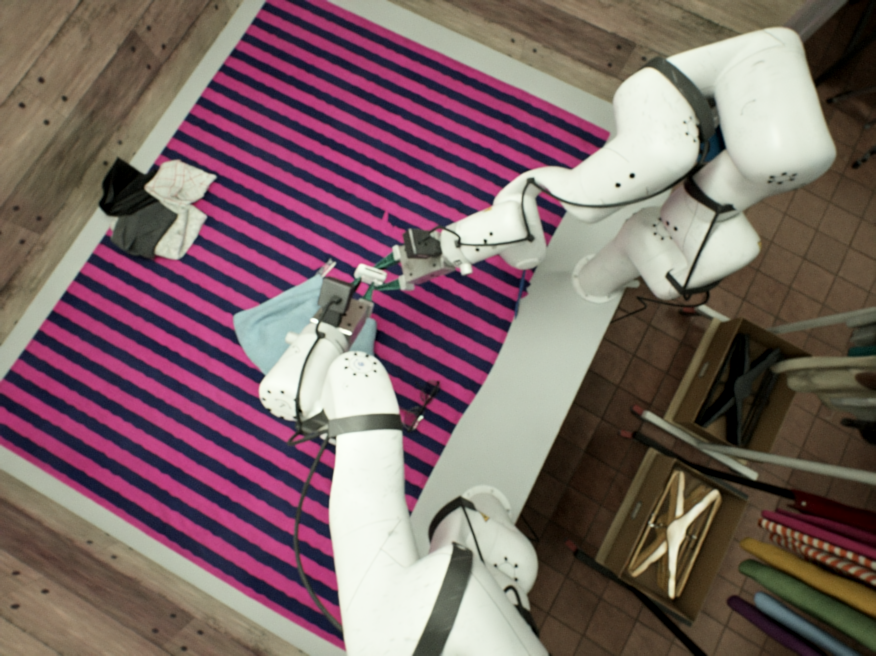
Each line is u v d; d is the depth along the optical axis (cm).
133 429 95.9
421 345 99.0
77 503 93.4
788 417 179.5
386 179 105.8
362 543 39.3
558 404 96.9
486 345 99.0
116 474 94.3
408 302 100.4
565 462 176.5
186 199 101.3
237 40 112.5
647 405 180.3
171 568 91.2
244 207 104.5
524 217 60.0
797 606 82.7
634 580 155.2
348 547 39.6
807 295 188.2
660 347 184.5
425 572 35.1
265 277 101.7
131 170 103.9
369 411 45.0
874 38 174.2
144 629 74.4
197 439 95.5
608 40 94.4
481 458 94.9
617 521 159.4
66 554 81.3
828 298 188.0
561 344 99.1
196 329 99.6
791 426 178.9
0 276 91.9
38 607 68.4
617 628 166.2
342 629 41.5
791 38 43.8
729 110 46.6
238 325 97.4
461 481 94.1
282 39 112.4
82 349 98.8
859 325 100.8
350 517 41.2
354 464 42.8
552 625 166.4
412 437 95.6
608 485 174.9
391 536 40.0
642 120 47.3
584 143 107.4
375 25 113.1
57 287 101.4
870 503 173.8
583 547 171.1
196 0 102.6
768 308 187.3
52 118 86.6
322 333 57.1
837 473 107.2
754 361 168.9
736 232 59.2
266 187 105.4
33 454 95.0
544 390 97.4
